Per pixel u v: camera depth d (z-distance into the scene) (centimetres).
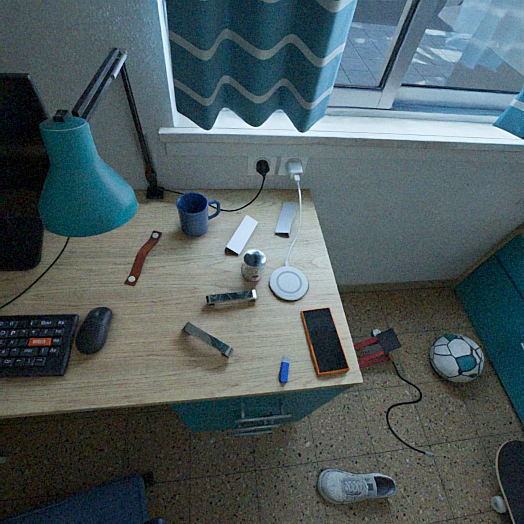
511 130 81.3
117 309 71.7
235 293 74.5
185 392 63.3
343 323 75.9
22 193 65.4
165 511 108.2
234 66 63.8
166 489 111.9
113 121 75.6
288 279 80.1
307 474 119.2
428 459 126.3
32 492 106.9
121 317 70.8
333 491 112.4
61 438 117.1
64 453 114.5
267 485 115.8
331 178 99.7
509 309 140.2
